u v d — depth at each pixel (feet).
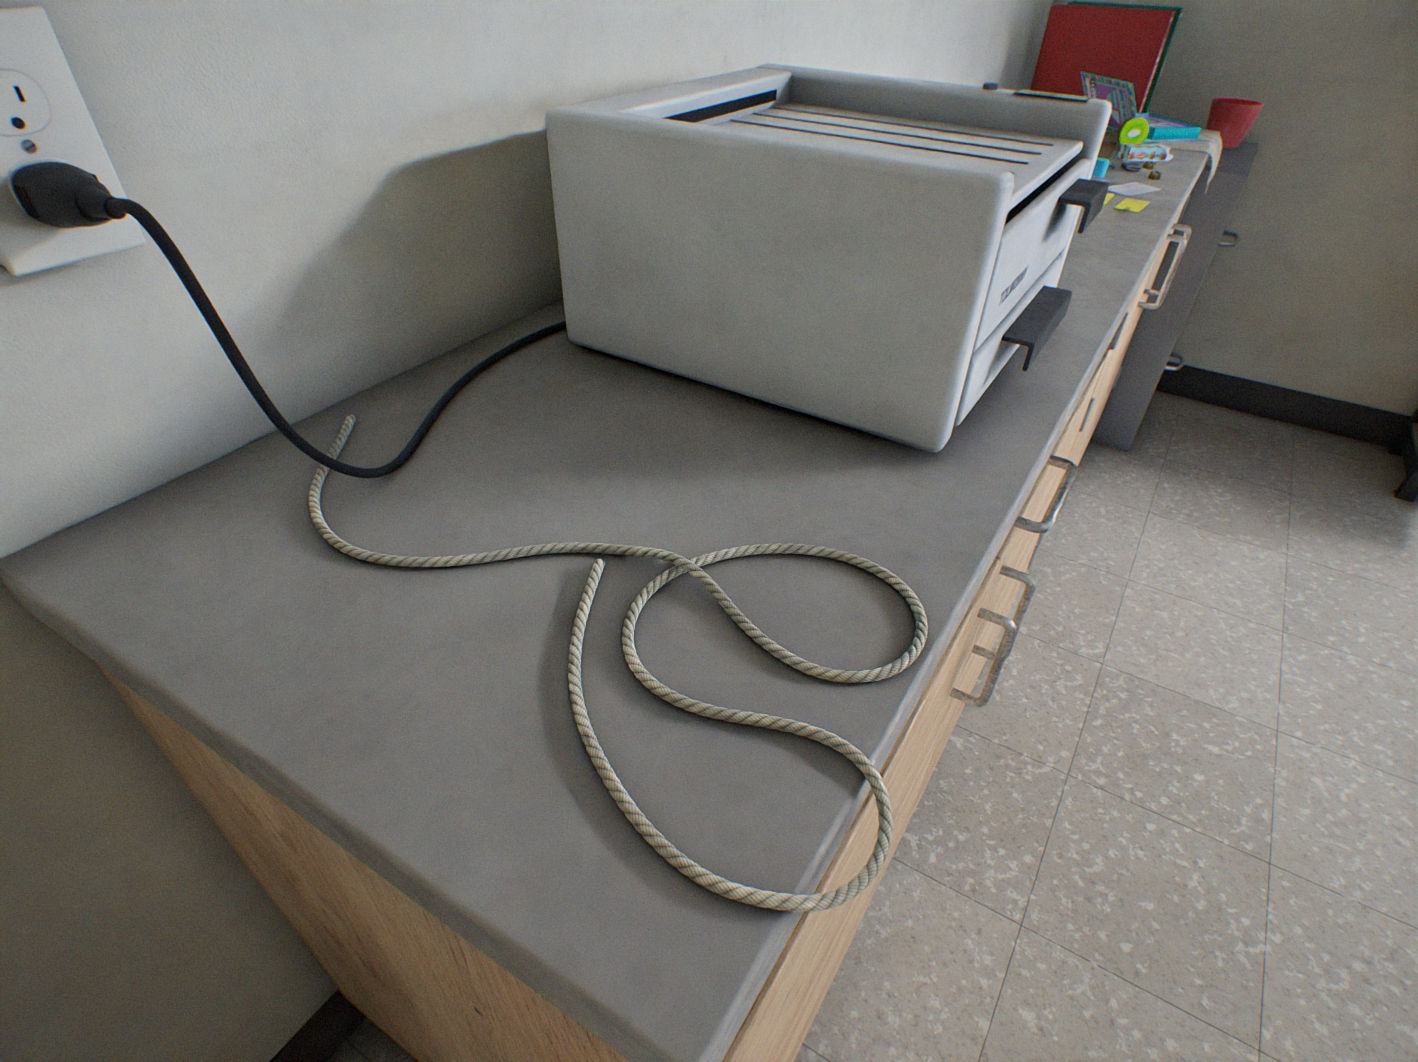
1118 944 3.531
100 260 1.501
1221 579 5.594
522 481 1.788
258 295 1.785
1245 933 3.585
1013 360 2.370
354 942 2.037
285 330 1.871
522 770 1.179
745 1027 1.475
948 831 3.963
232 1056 2.626
